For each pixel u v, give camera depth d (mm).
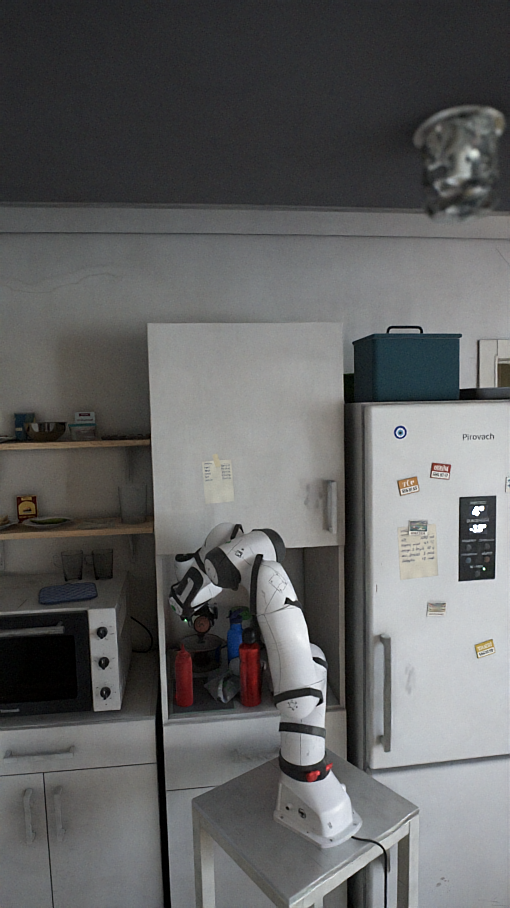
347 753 1954
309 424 1729
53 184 592
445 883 1767
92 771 1760
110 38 361
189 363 1672
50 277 2155
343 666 1823
